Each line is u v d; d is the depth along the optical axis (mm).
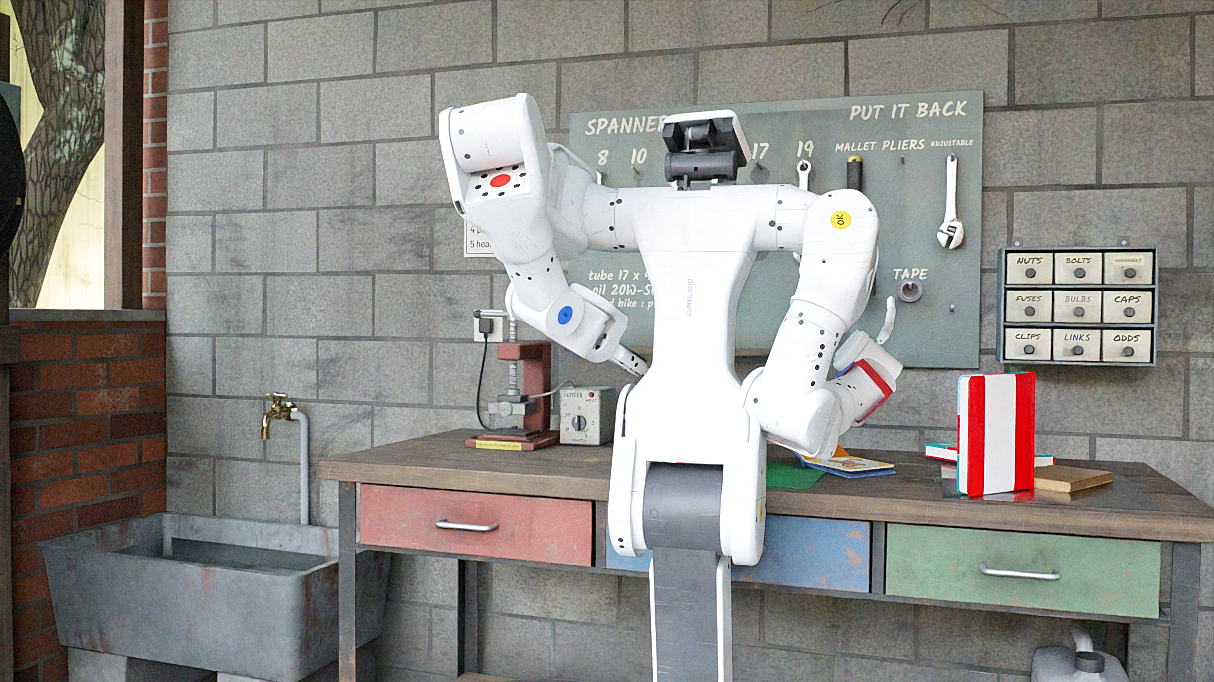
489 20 2504
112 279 2741
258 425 2760
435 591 2590
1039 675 1746
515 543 1828
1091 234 2066
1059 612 1540
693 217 1461
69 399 2539
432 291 2573
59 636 2393
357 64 2632
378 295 2626
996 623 2143
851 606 2244
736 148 1509
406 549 1917
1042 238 2097
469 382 2543
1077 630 1773
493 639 2538
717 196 1462
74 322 2550
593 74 2417
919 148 2157
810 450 1392
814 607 2271
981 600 1567
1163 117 2016
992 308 2132
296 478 2722
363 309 2641
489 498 1843
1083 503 1550
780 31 2267
